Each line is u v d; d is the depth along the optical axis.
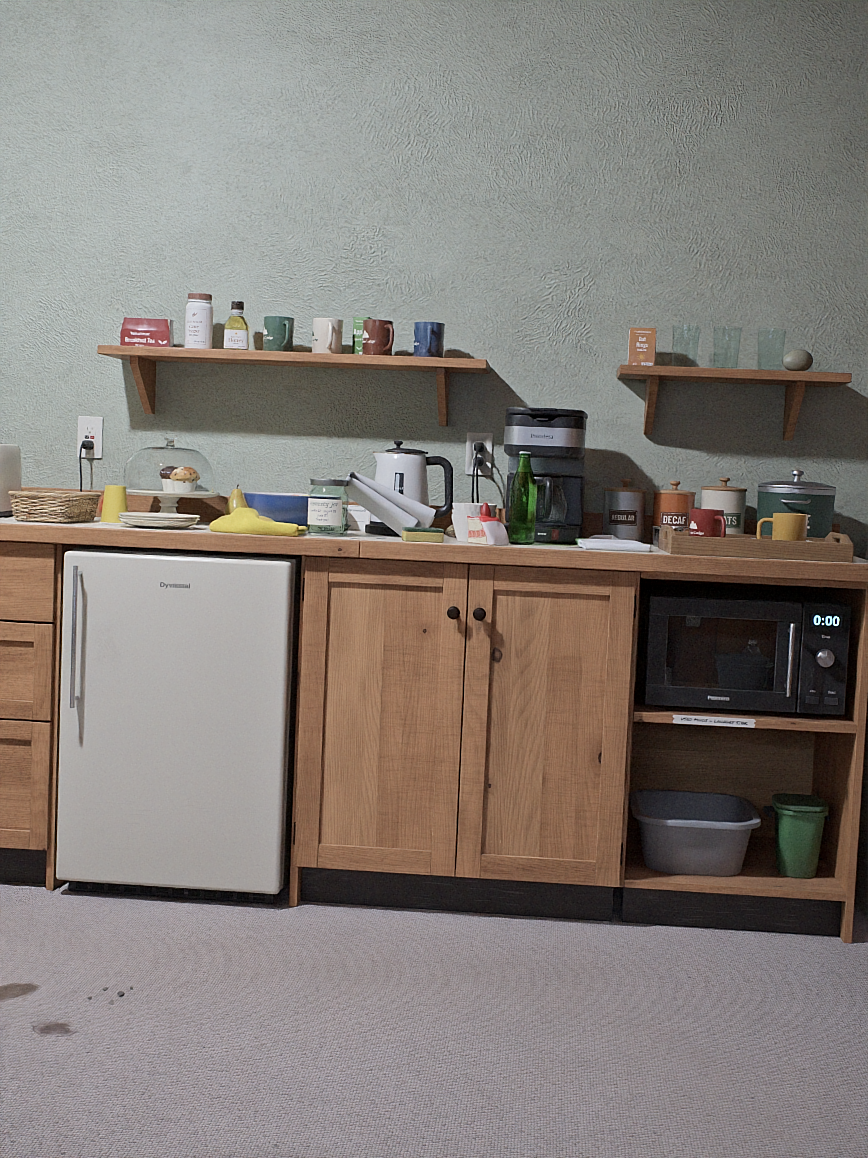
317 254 4.139
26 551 3.670
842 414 4.057
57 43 4.156
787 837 3.708
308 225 4.136
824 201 4.023
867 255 4.023
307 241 4.139
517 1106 2.595
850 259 4.027
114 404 4.213
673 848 3.688
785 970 3.379
